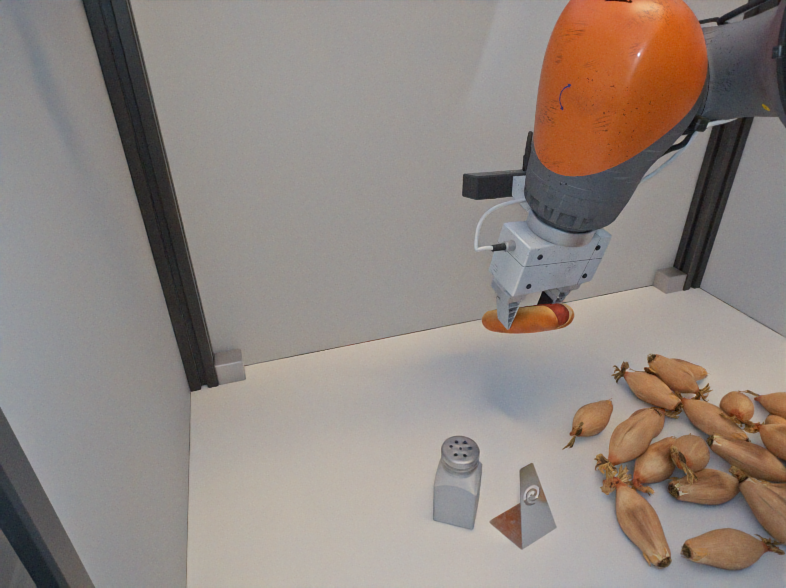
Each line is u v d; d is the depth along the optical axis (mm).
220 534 563
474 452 532
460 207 805
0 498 141
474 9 672
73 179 383
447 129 738
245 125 653
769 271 869
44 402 268
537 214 531
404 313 868
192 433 695
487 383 773
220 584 515
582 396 745
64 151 374
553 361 816
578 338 869
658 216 940
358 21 636
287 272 767
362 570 525
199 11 582
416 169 752
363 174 731
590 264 572
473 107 734
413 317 878
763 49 388
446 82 705
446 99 717
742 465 606
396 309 859
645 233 950
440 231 814
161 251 656
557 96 435
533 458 647
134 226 574
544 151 472
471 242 842
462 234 829
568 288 598
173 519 511
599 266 954
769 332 875
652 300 971
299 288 786
